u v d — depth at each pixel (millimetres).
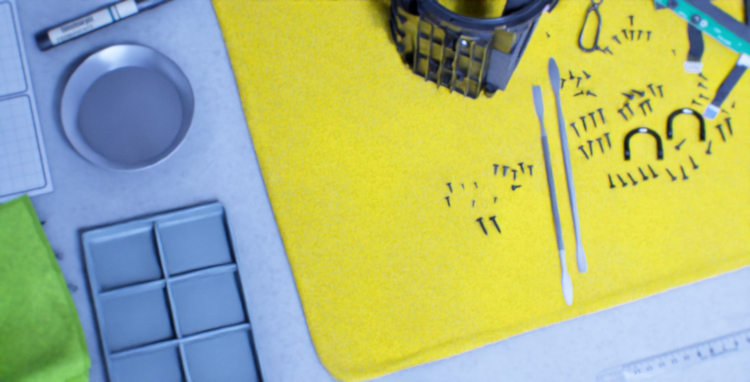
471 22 1339
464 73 1431
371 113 1471
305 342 1427
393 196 1454
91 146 1458
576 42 1489
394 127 1469
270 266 1442
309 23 1492
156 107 1467
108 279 1435
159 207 1454
